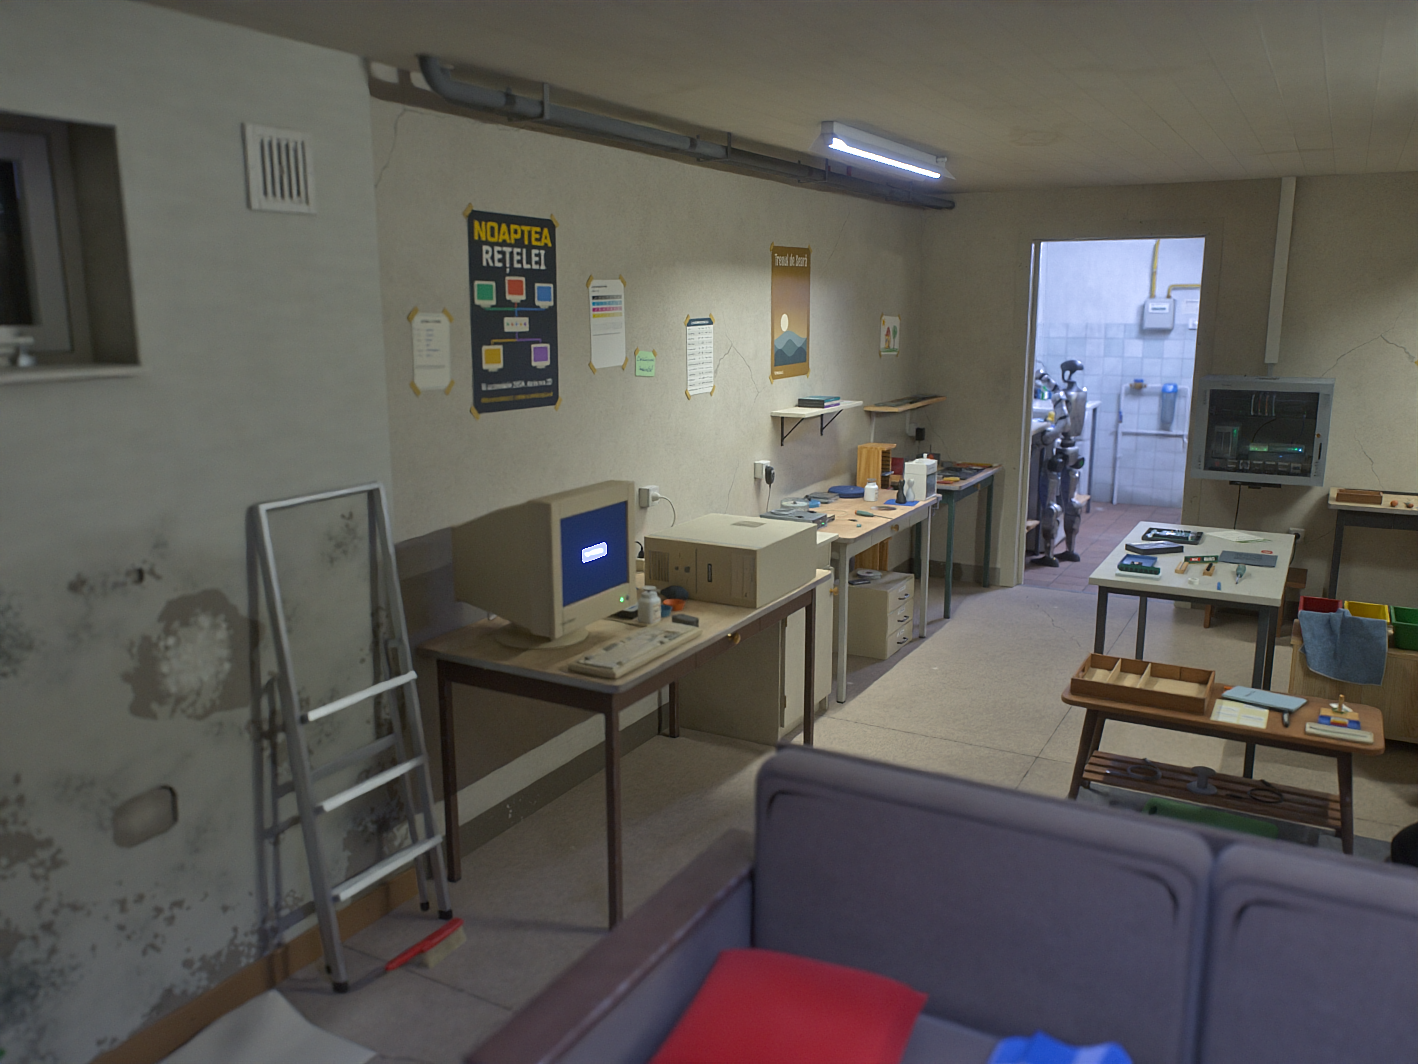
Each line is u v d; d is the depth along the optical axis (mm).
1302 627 4342
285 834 2835
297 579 2790
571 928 3093
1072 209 6200
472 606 3411
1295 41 2665
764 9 2359
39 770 2264
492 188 3308
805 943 2199
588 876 3372
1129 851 1867
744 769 4136
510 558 3044
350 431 2894
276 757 2786
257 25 2486
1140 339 9174
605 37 2608
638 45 2691
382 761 3111
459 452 3293
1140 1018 1899
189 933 2613
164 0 2277
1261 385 5494
